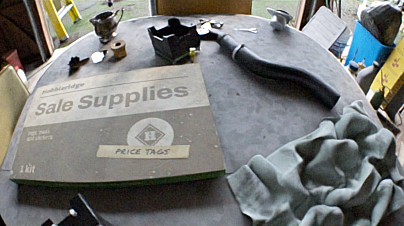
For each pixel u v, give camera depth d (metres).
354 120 0.385
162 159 0.352
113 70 0.550
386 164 0.340
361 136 0.396
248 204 0.330
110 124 0.395
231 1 0.826
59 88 0.461
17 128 0.408
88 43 0.650
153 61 0.574
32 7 1.465
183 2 0.794
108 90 0.456
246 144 0.410
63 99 0.437
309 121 0.448
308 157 0.368
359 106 0.457
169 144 0.371
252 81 0.528
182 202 0.334
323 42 1.741
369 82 0.863
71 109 0.417
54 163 0.329
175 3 0.790
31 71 1.814
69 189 0.329
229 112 0.461
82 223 0.220
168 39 0.517
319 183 0.345
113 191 0.338
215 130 0.393
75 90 0.456
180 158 0.354
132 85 0.467
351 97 0.505
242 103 0.479
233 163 0.383
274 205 0.324
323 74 0.561
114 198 0.330
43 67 1.832
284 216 0.291
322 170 0.342
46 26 1.769
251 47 0.629
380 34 1.123
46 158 0.333
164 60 0.577
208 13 0.781
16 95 0.466
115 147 0.362
